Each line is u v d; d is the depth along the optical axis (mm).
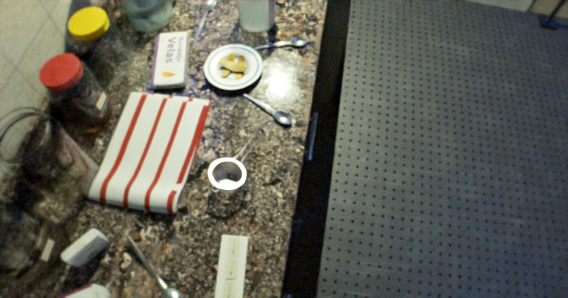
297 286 1511
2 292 657
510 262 876
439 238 905
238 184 736
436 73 1147
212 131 833
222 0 1031
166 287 676
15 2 668
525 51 1207
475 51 1197
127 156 795
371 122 1057
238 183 777
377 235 907
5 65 672
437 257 883
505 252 894
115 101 867
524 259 880
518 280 855
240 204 756
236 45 931
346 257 881
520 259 880
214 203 756
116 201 738
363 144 1024
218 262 701
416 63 1163
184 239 720
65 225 724
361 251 888
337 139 1029
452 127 1056
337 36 2151
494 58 1186
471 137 1042
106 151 802
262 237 726
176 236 722
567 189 970
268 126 842
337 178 976
